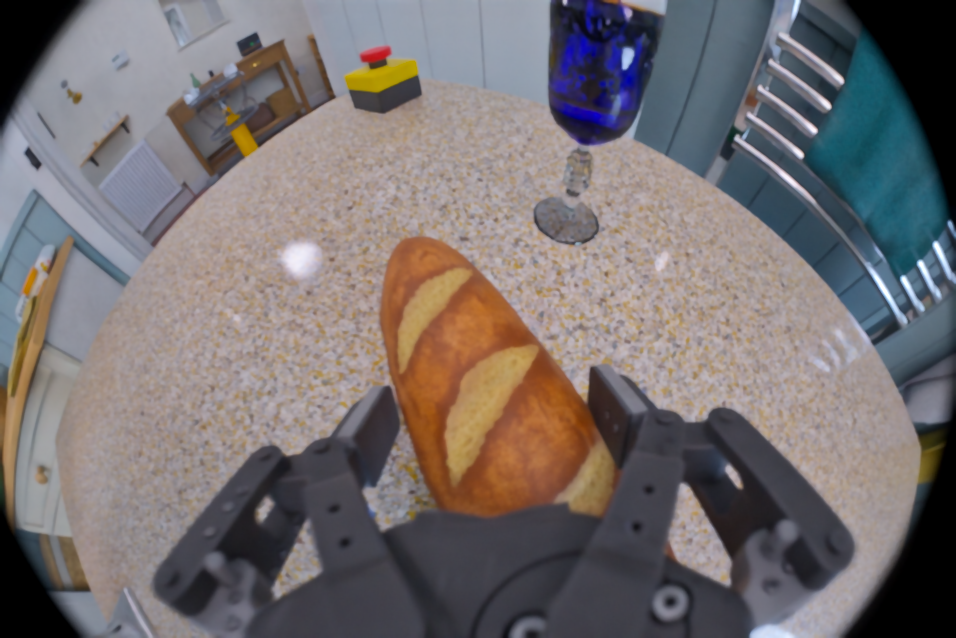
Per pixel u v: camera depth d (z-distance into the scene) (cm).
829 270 24.6
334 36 50.7
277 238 21.5
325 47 61.9
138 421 14.9
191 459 13.6
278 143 30.7
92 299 31.2
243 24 104.2
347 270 19.1
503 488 8.5
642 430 6.2
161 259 23.8
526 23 28.1
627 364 14.8
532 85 37.5
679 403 13.4
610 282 17.1
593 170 22.0
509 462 8.8
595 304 16.5
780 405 11.9
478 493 8.8
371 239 20.1
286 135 31.5
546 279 17.5
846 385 10.6
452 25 34.7
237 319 18.3
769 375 13.0
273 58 128.9
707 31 18.2
